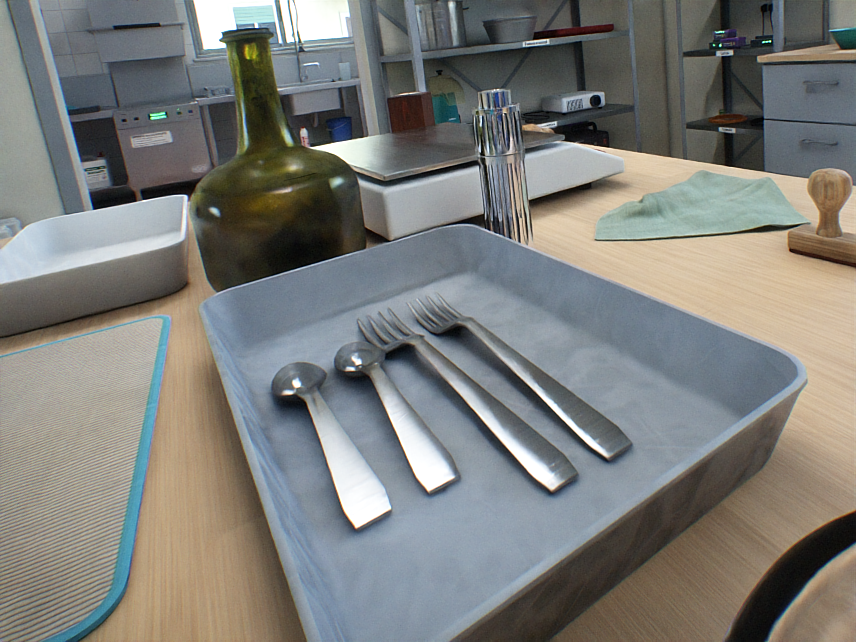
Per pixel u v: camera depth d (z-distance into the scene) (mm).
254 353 366
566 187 642
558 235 536
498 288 420
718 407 264
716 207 540
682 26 3841
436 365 305
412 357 341
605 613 183
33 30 2268
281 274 399
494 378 310
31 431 311
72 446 294
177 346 396
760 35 3357
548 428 266
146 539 232
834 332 326
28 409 333
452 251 463
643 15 3873
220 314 371
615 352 320
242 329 379
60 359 390
